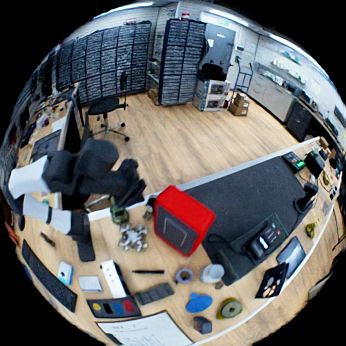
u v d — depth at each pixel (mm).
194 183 757
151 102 2866
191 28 1530
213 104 2762
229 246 495
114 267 408
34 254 375
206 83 2326
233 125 2672
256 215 679
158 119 2499
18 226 395
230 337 713
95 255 496
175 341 297
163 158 1978
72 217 430
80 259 460
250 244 467
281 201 742
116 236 561
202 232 351
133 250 538
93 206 1477
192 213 370
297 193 791
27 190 228
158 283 473
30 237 429
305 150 1138
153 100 2817
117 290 359
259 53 3040
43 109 1187
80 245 496
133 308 389
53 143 826
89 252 488
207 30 2308
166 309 408
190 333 336
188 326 361
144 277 480
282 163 938
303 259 516
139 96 3019
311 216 696
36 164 230
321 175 963
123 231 577
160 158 1973
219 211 677
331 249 1234
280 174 868
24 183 210
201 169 1937
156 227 535
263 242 470
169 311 403
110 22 1340
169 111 2694
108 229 572
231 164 2053
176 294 452
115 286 366
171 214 394
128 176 355
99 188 310
